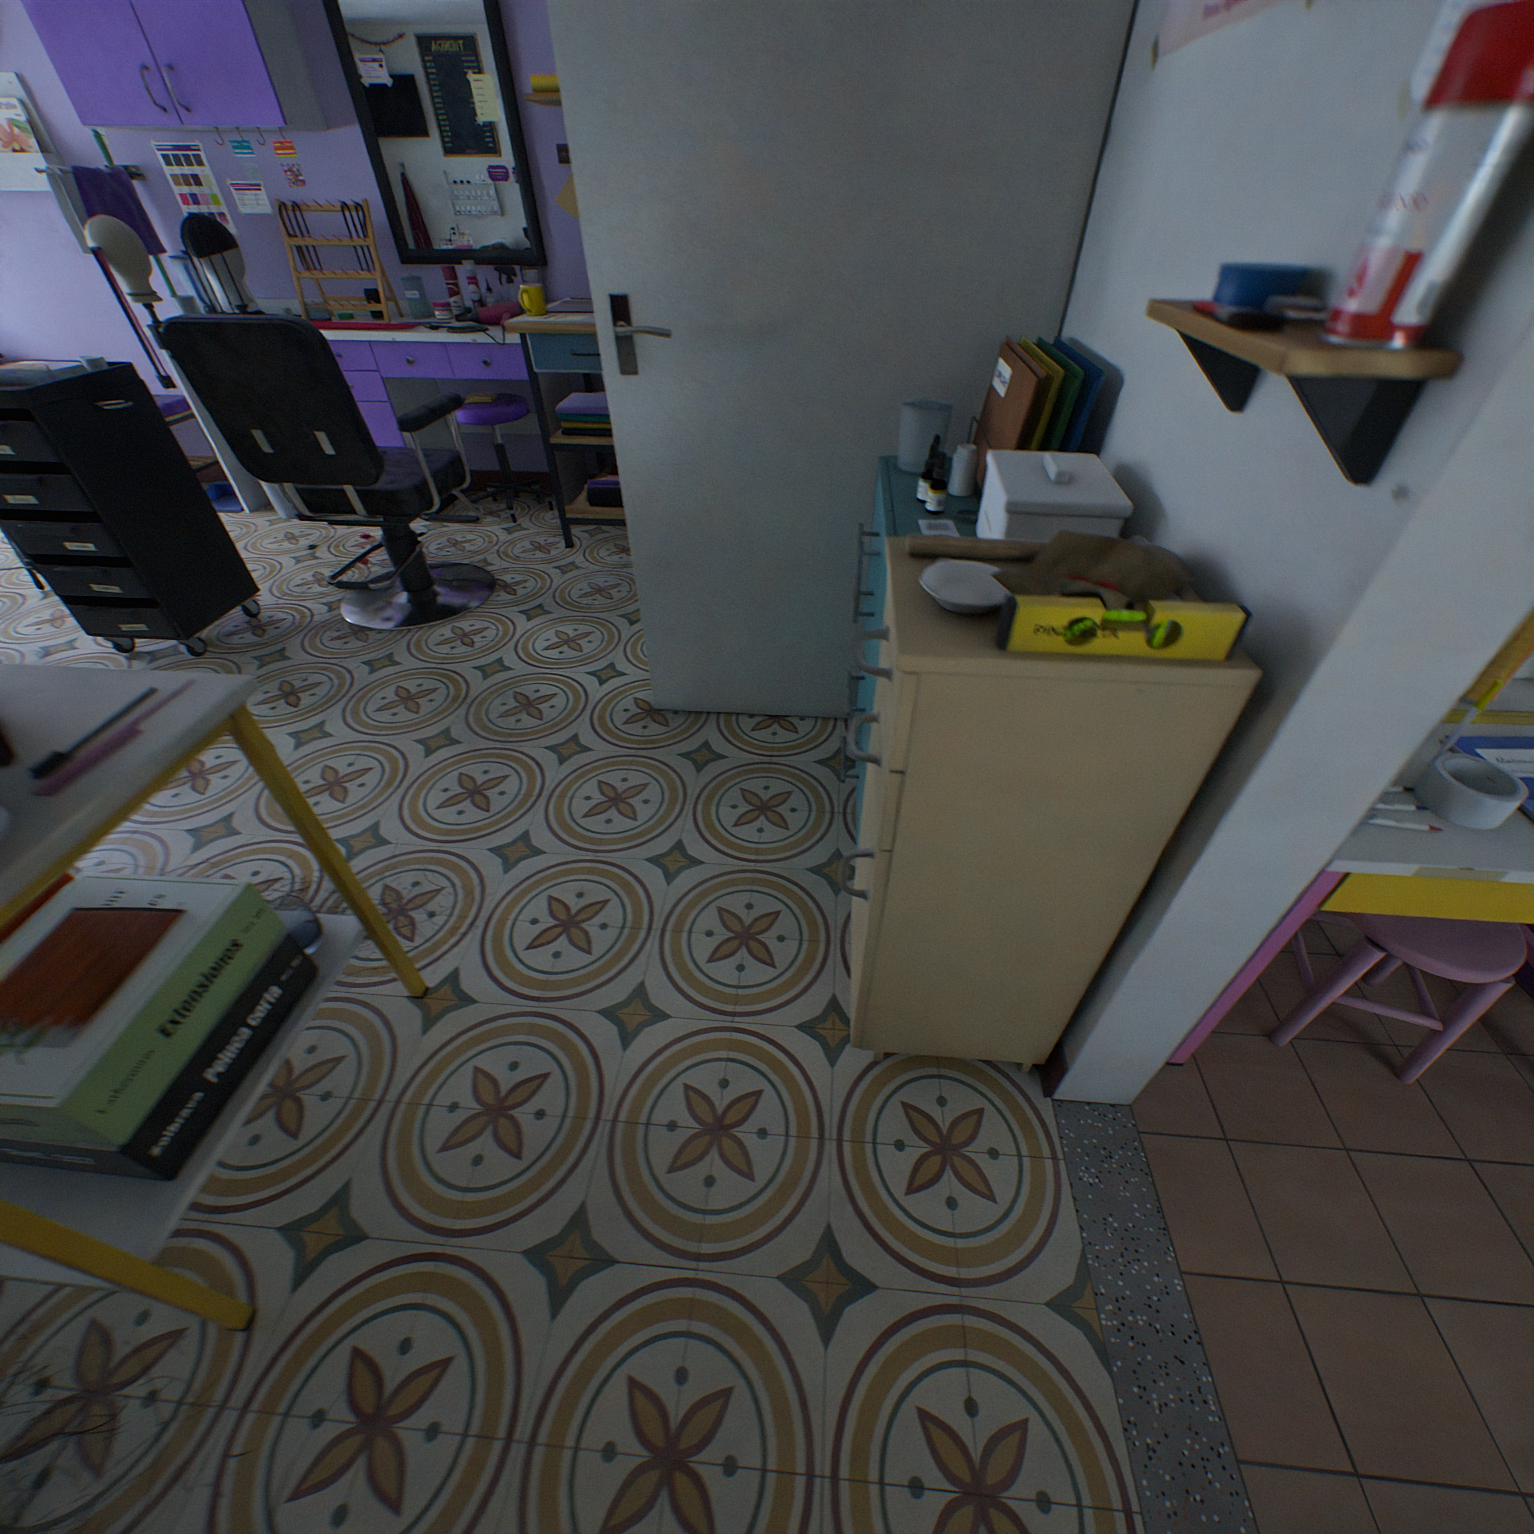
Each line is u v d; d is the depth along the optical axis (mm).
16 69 2658
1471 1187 1106
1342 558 586
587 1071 1246
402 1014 1331
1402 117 547
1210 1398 912
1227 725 697
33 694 857
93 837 727
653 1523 825
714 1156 1138
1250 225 747
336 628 2492
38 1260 829
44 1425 889
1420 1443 880
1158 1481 853
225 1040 956
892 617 753
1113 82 1137
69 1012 823
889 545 880
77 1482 850
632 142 1235
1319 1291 1001
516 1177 1113
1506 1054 1278
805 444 1553
